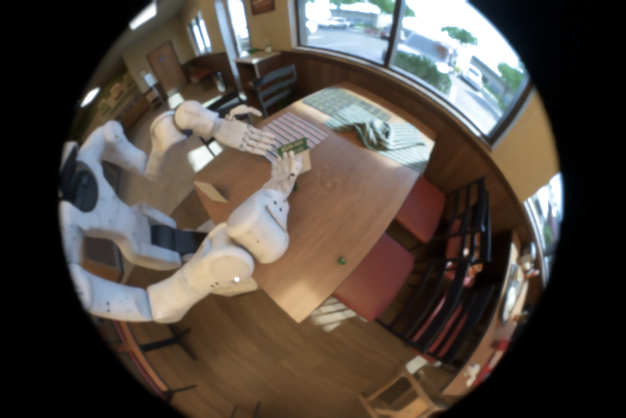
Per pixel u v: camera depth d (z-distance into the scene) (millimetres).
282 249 254
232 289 718
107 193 158
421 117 772
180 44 1862
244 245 233
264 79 866
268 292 416
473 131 504
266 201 261
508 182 405
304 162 550
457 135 628
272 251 246
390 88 791
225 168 611
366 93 854
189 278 205
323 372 710
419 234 726
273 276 437
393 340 801
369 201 533
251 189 564
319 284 426
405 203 798
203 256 208
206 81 2996
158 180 425
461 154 678
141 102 2688
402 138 660
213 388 472
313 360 774
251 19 821
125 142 233
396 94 792
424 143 639
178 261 429
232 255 205
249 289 726
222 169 610
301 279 433
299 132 680
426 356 388
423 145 645
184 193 1420
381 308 580
